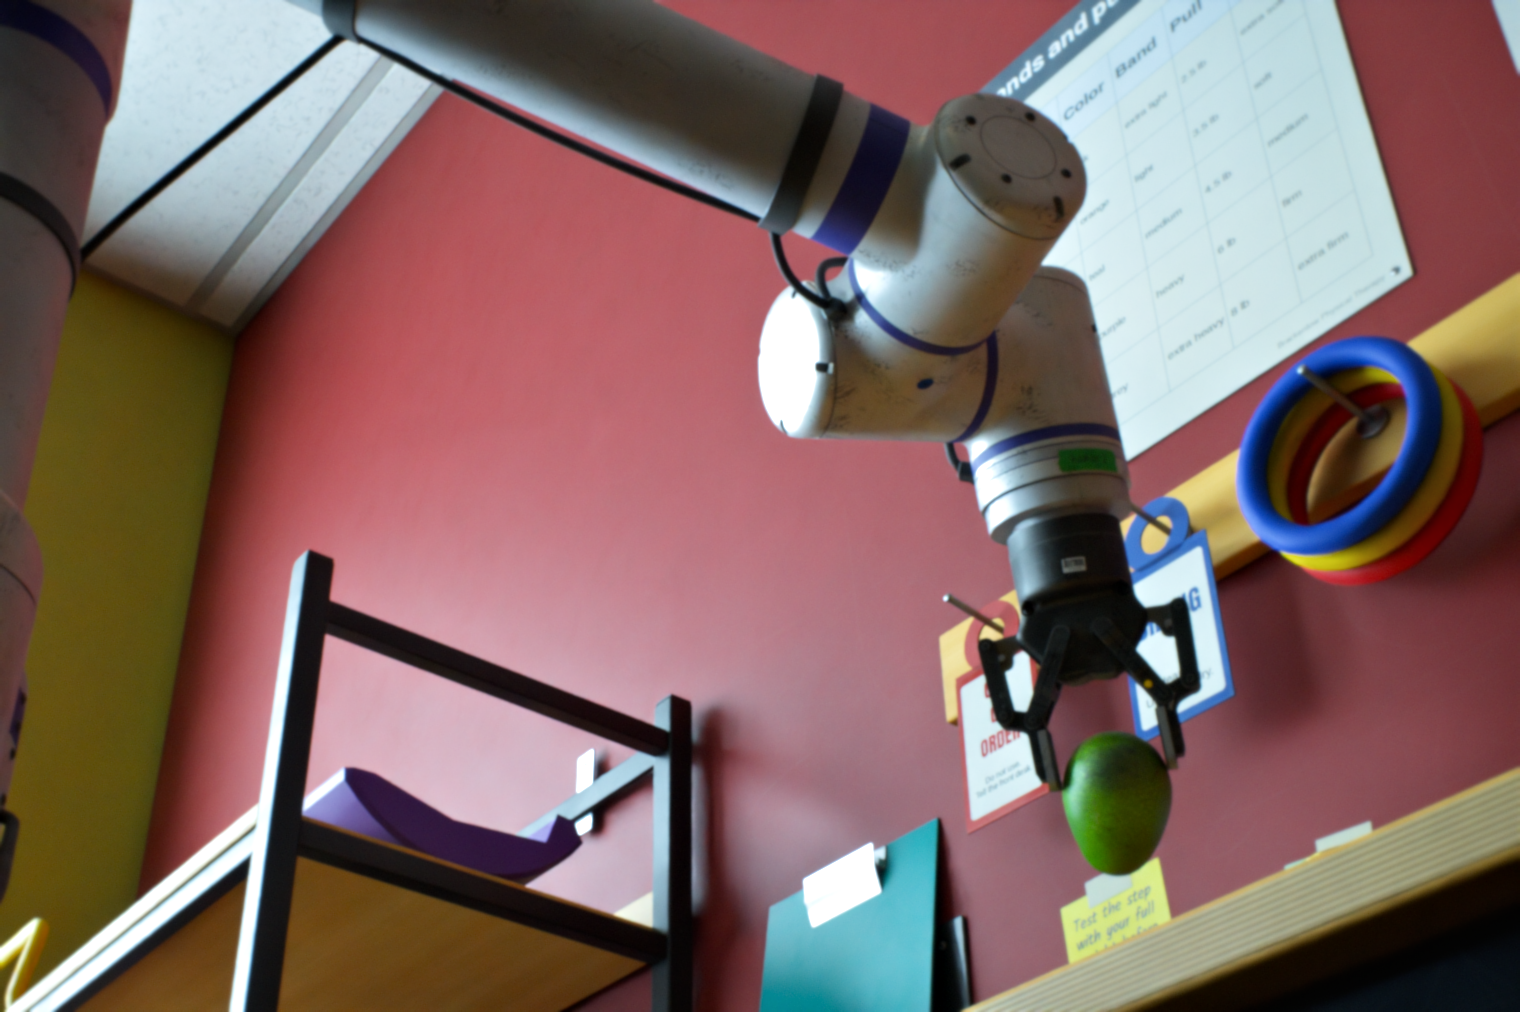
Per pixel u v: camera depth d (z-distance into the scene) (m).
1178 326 1.617
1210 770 1.421
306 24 3.324
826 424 1.201
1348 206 1.504
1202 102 1.694
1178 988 0.745
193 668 3.462
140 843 3.334
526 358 2.723
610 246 2.622
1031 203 1.069
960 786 1.643
